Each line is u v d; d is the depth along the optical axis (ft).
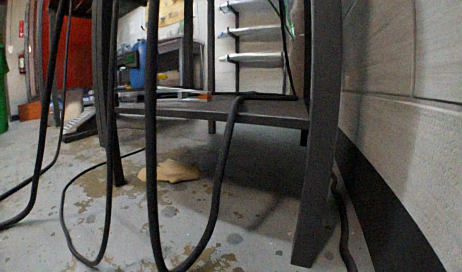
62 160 1.669
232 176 1.510
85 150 2.044
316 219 0.597
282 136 2.694
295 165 1.685
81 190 1.152
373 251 0.605
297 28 3.587
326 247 0.740
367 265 0.584
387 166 0.615
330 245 0.747
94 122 2.857
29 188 1.015
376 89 0.776
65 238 0.689
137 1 3.822
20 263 0.437
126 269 0.628
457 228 0.184
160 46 8.436
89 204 1.009
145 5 4.092
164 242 0.812
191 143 2.389
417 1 0.341
